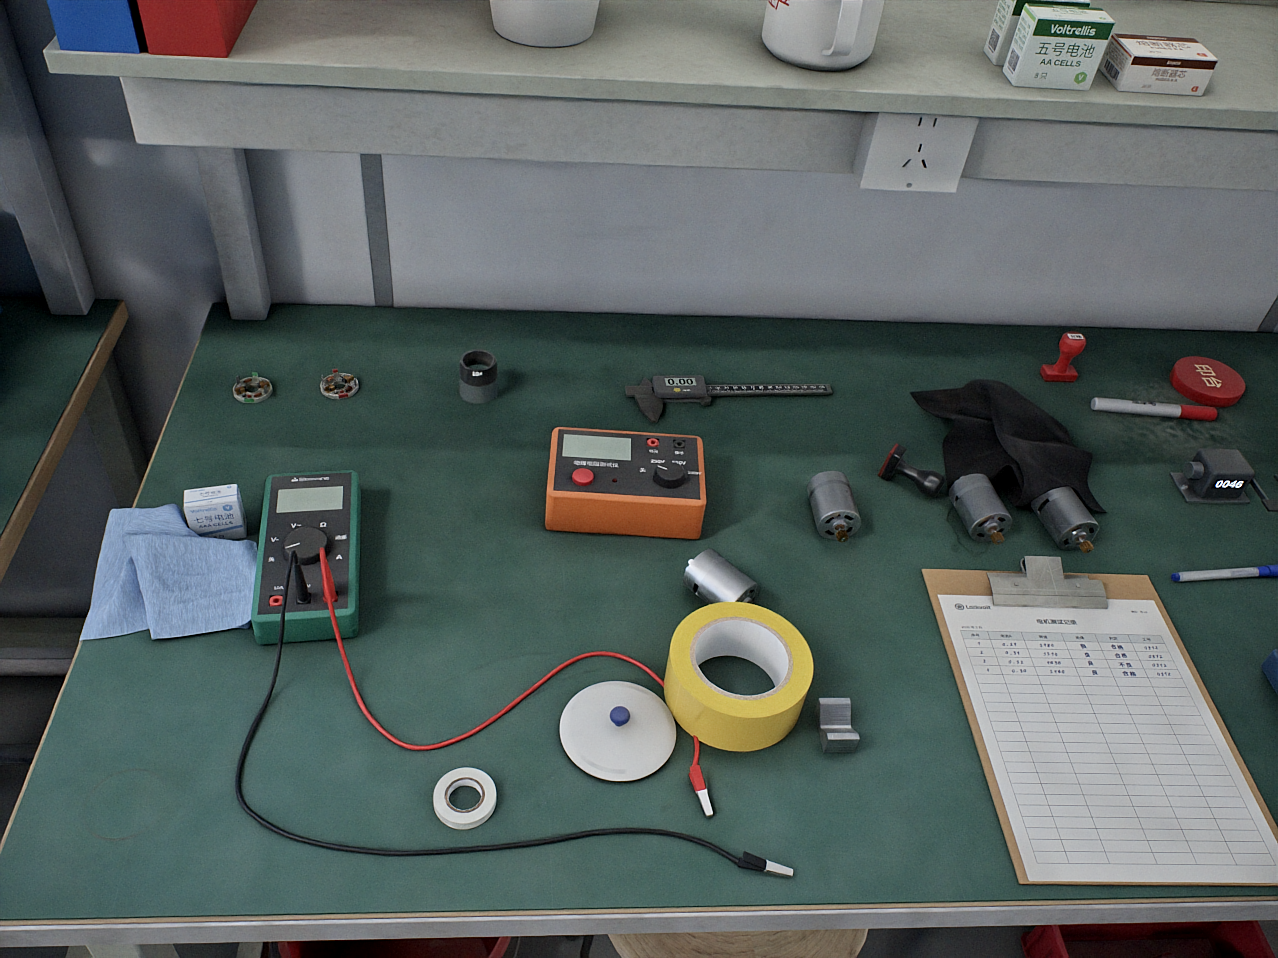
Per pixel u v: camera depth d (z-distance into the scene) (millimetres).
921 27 928
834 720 881
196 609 915
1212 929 1562
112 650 893
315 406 1137
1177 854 822
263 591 904
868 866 800
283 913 743
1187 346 1340
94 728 838
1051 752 881
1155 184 978
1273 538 1094
